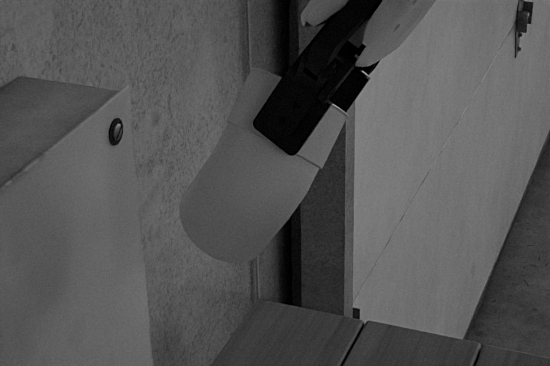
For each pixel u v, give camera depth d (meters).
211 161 0.709
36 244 0.682
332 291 1.326
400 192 1.675
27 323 0.686
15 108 0.740
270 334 0.968
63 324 0.728
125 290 0.803
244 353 0.946
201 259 1.149
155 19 0.973
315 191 1.273
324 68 0.625
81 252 0.735
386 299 1.697
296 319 0.986
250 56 1.167
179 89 1.039
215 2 1.084
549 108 3.175
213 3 1.080
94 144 0.729
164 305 1.081
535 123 2.950
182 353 1.140
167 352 1.105
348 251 1.309
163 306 1.080
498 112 2.383
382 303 1.677
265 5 1.205
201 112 1.093
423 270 1.915
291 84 0.657
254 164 0.686
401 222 1.712
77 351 0.751
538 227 2.873
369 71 0.736
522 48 2.555
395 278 1.731
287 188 0.694
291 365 0.930
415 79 1.650
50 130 0.710
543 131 3.128
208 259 1.166
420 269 1.891
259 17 1.194
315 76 0.640
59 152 0.691
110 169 0.755
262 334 0.968
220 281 1.206
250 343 0.958
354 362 0.932
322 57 0.619
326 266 1.313
